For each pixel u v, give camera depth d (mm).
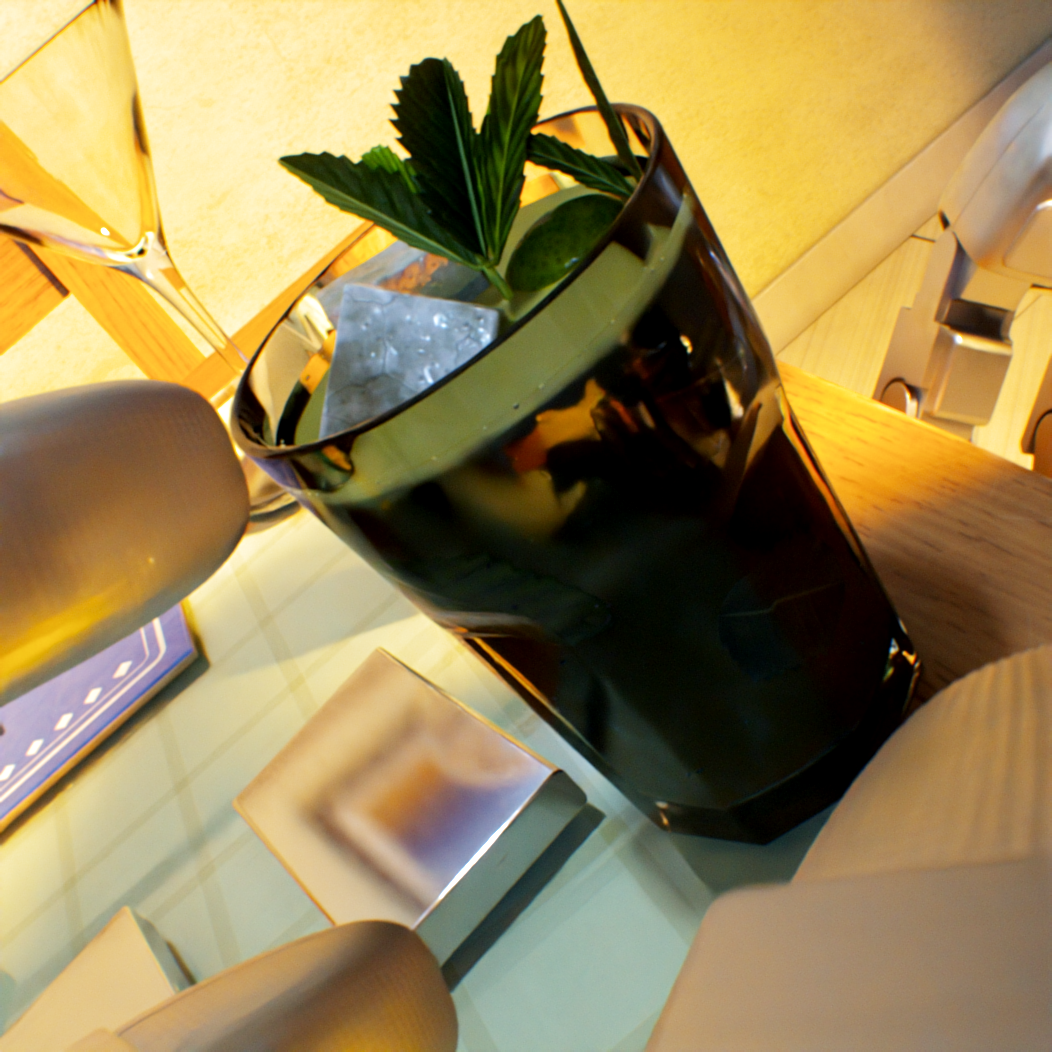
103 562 104
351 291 203
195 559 112
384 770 323
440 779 307
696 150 1690
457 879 279
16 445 101
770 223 1765
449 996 130
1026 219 325
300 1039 113
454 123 213
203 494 113
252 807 346
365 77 1512
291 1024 114
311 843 319
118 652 492
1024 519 271
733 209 1738
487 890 283
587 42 1589
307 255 1563
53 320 1485
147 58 1420
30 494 101
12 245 806
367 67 1509
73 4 1372
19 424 102
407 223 214
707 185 1713
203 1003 117
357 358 205
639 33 1607
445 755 312
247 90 1471
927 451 306
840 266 1813
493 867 282
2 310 817
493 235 213
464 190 214
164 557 109
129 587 106
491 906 285
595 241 213
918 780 51
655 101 1646
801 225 1782
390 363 204
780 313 1805
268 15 1449
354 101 1518
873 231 1812
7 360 1482
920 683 258
